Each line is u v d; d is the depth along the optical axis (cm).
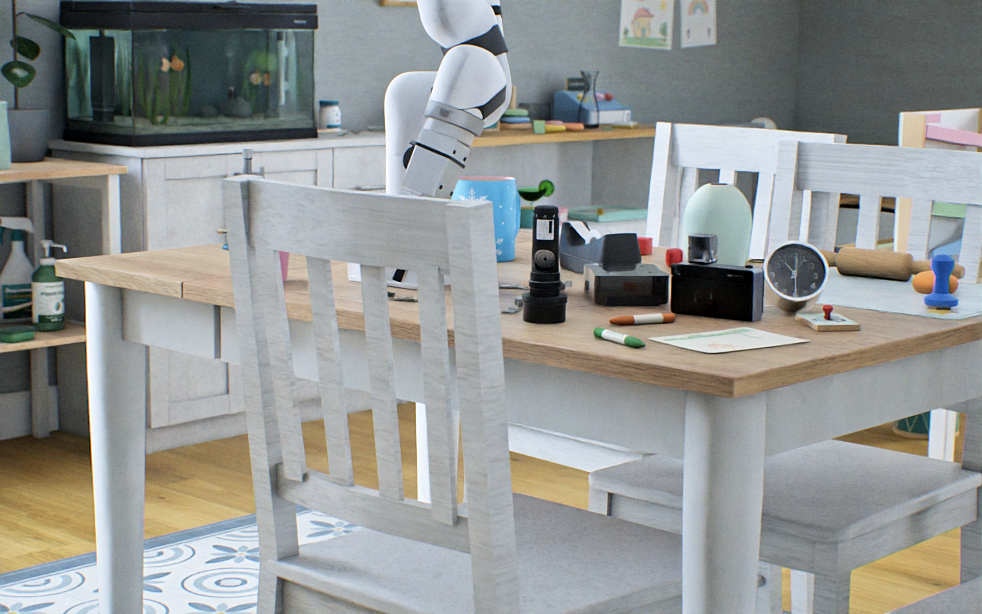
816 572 238.7
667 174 333.8
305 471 212.1
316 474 211.5
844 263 255.3
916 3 683.3
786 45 715.5
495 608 192.2
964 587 211.1
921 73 685.0
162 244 453.6
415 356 222.5
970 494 265.2
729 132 324.8
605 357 194.6
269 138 482.5
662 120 663.7
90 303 265.3
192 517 403.4
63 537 386.7
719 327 212.8
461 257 184.2
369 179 502.4
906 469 266.9
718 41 682.8
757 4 698.2
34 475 438.5
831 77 712.0
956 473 264.9
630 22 643.6
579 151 627.2
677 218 608.1
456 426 318.8
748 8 694.2
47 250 447.5
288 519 218.8
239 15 470.3
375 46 556.2
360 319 220.5
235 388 476.2
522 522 236.1
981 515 266.9
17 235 456.9
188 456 459.4
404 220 189.5
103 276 256.3
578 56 625.6
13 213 470.8
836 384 205.9
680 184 671.3
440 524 196.5
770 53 708.2
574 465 295.8
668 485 255.9
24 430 479.1
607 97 612.0
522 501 246.4
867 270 253.5
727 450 189.2
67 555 373.9
